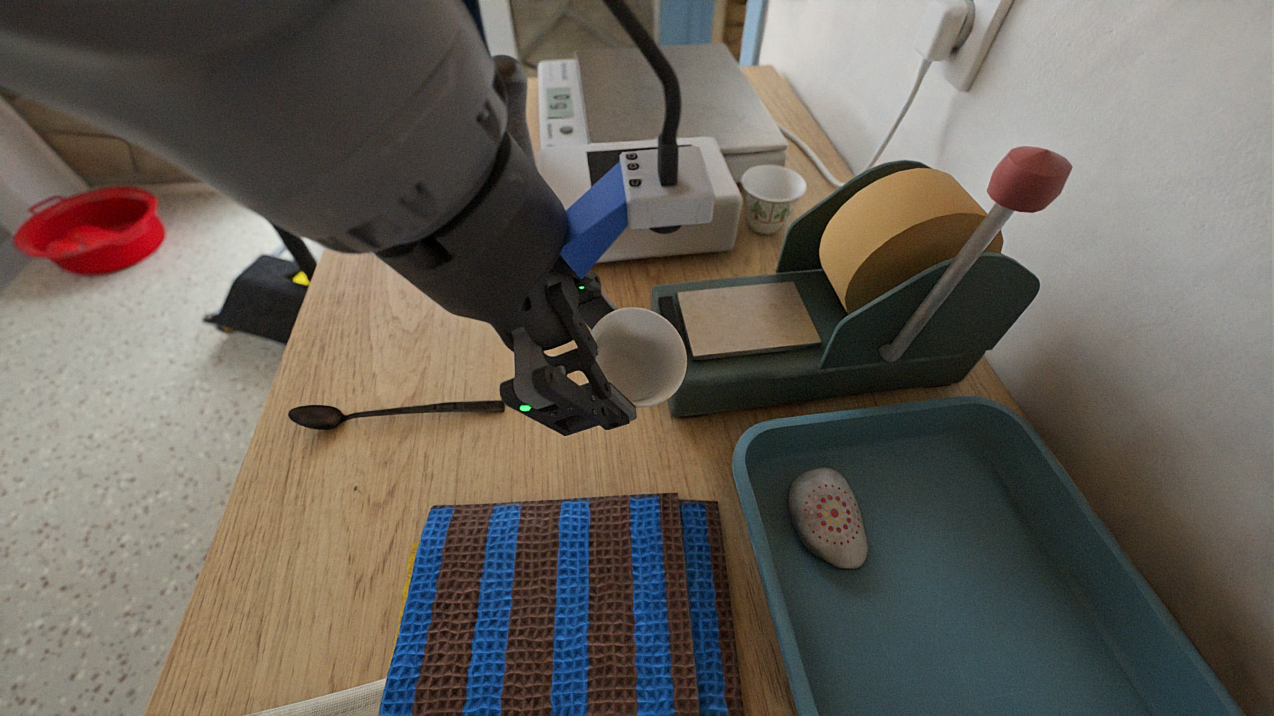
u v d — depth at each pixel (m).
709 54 0.735
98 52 0.089
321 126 0.138
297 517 0.364
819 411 0.420
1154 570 0.344
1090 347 0.371
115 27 0.087
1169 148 0.310
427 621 0.311
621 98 0.647
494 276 0.210
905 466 0.385
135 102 0.121
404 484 0.380
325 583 0.336
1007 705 0.291
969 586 0.331
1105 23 0.339
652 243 0.507
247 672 0.304
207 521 1.174
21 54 0.103
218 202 1.960
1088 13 0.349
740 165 0.590
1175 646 0.280
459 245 0.195
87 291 1.652
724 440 0.403
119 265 1.693
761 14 0.885
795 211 0.590
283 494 0.375
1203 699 0.270
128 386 1.415
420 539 0.344
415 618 0.311
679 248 0.517
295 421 0.398
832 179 0.617
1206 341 0.302
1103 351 0.362
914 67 0.525
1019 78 0.405
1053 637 0.313
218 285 1.669
